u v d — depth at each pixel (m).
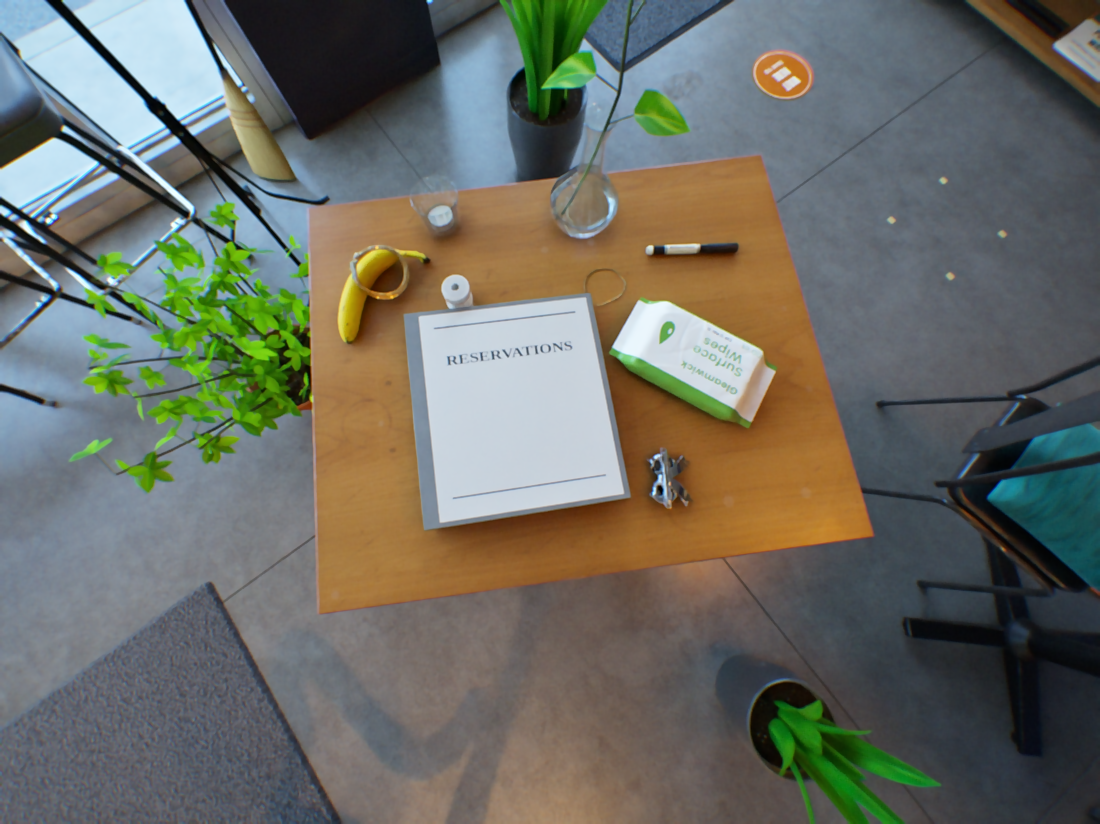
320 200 1.749
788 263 0.679
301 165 1.793
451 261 0.683
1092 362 0.954
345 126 1.834
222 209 1.141
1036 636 1.277
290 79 1.593
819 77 1.877
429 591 0.577
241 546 1.466
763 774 1.314
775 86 1.866
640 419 0.626
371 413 0.630
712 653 1.387
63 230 1.647
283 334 1.028
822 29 1.935
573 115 1.469
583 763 1.323
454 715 1.352
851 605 1.416
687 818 1.290
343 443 0.621
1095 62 1.736
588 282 0.674
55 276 1.689
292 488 1.507
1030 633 1.295
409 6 1.641
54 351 1.621
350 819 1.294
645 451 0.616
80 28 0.961
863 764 0.982
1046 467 0.816
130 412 1.569
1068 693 1.357
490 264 0.681
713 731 1.339
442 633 1.404
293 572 1.447
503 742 1.336
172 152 1.662
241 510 1.492
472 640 1.399
